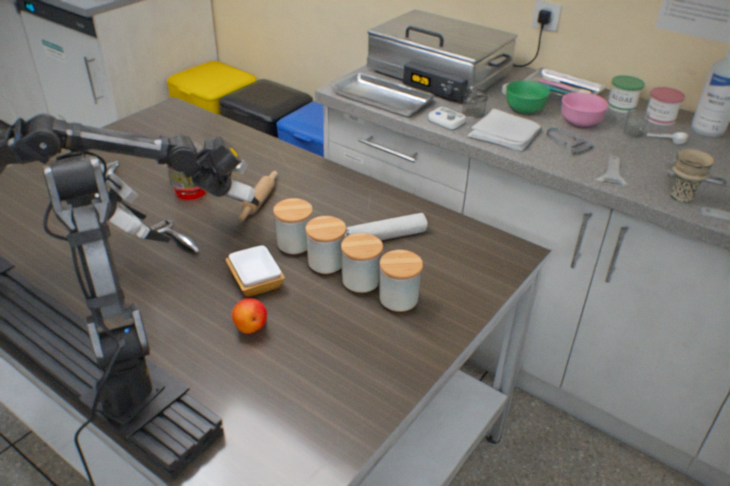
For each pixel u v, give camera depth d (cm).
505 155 172.0
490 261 160.9
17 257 158.6
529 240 184.6
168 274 154.7
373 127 199.6
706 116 179.7
